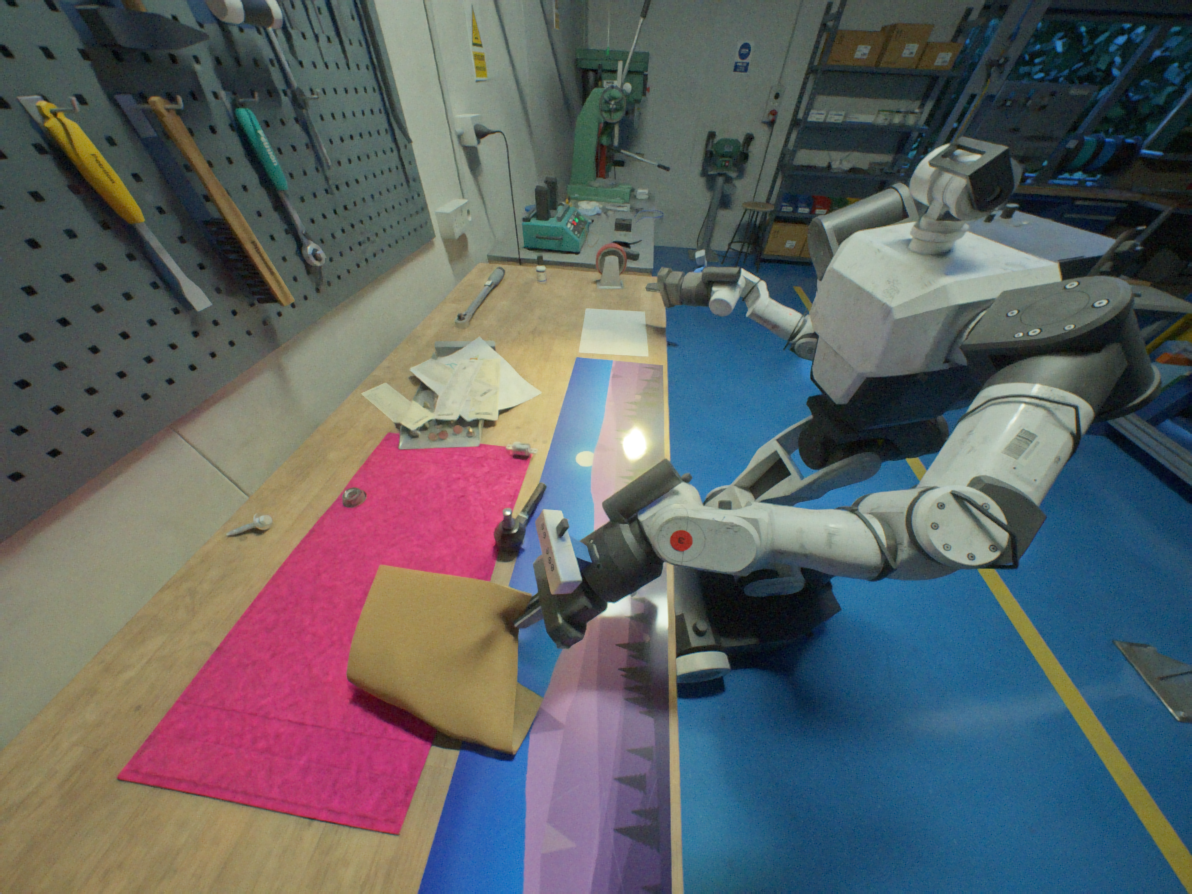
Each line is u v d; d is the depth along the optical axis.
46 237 0.419
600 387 0.958
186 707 0.453
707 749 1.145
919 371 0.526
